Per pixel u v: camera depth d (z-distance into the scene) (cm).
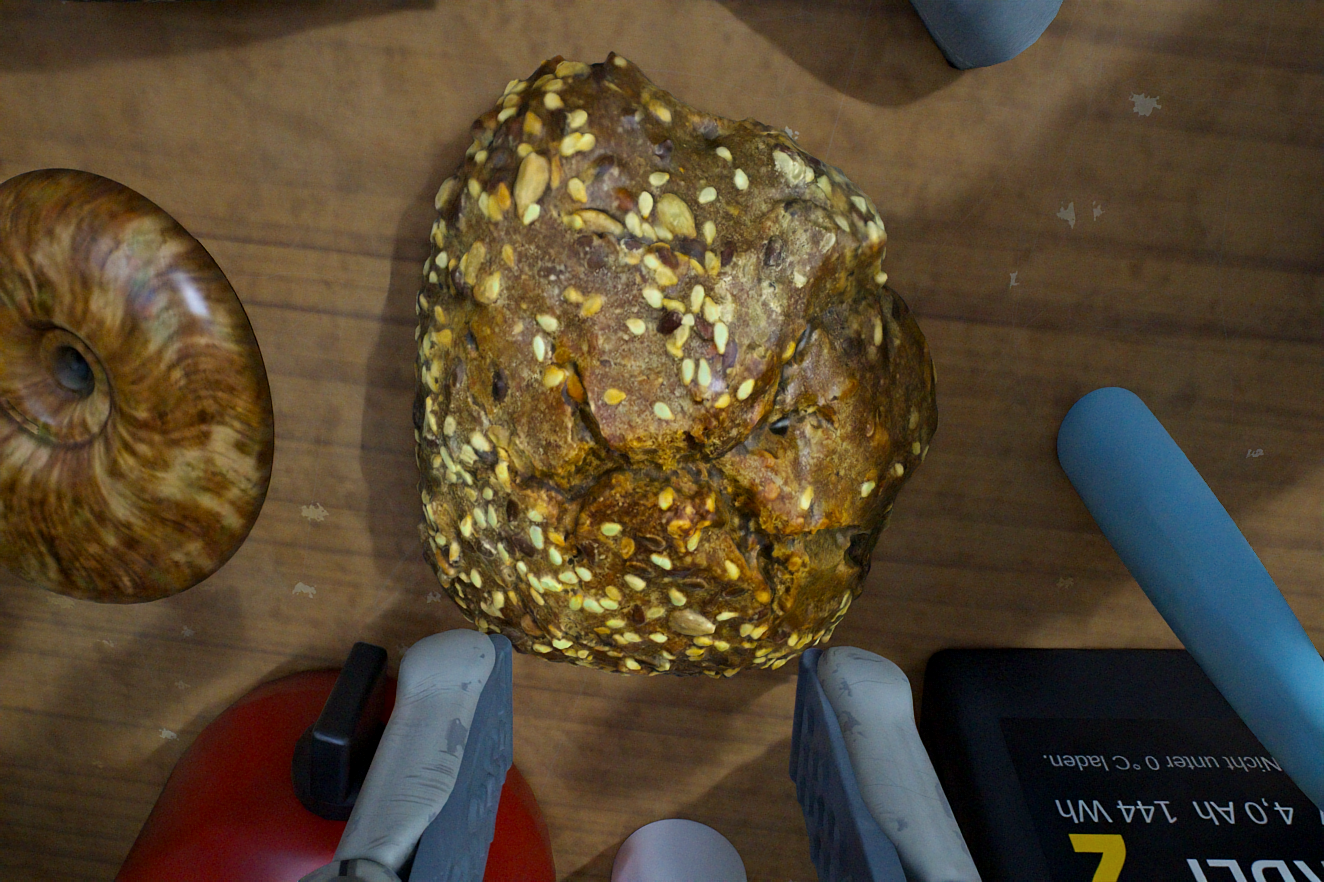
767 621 18.6
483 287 17.3
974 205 18.9
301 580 23.5
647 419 16.7
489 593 19.3
